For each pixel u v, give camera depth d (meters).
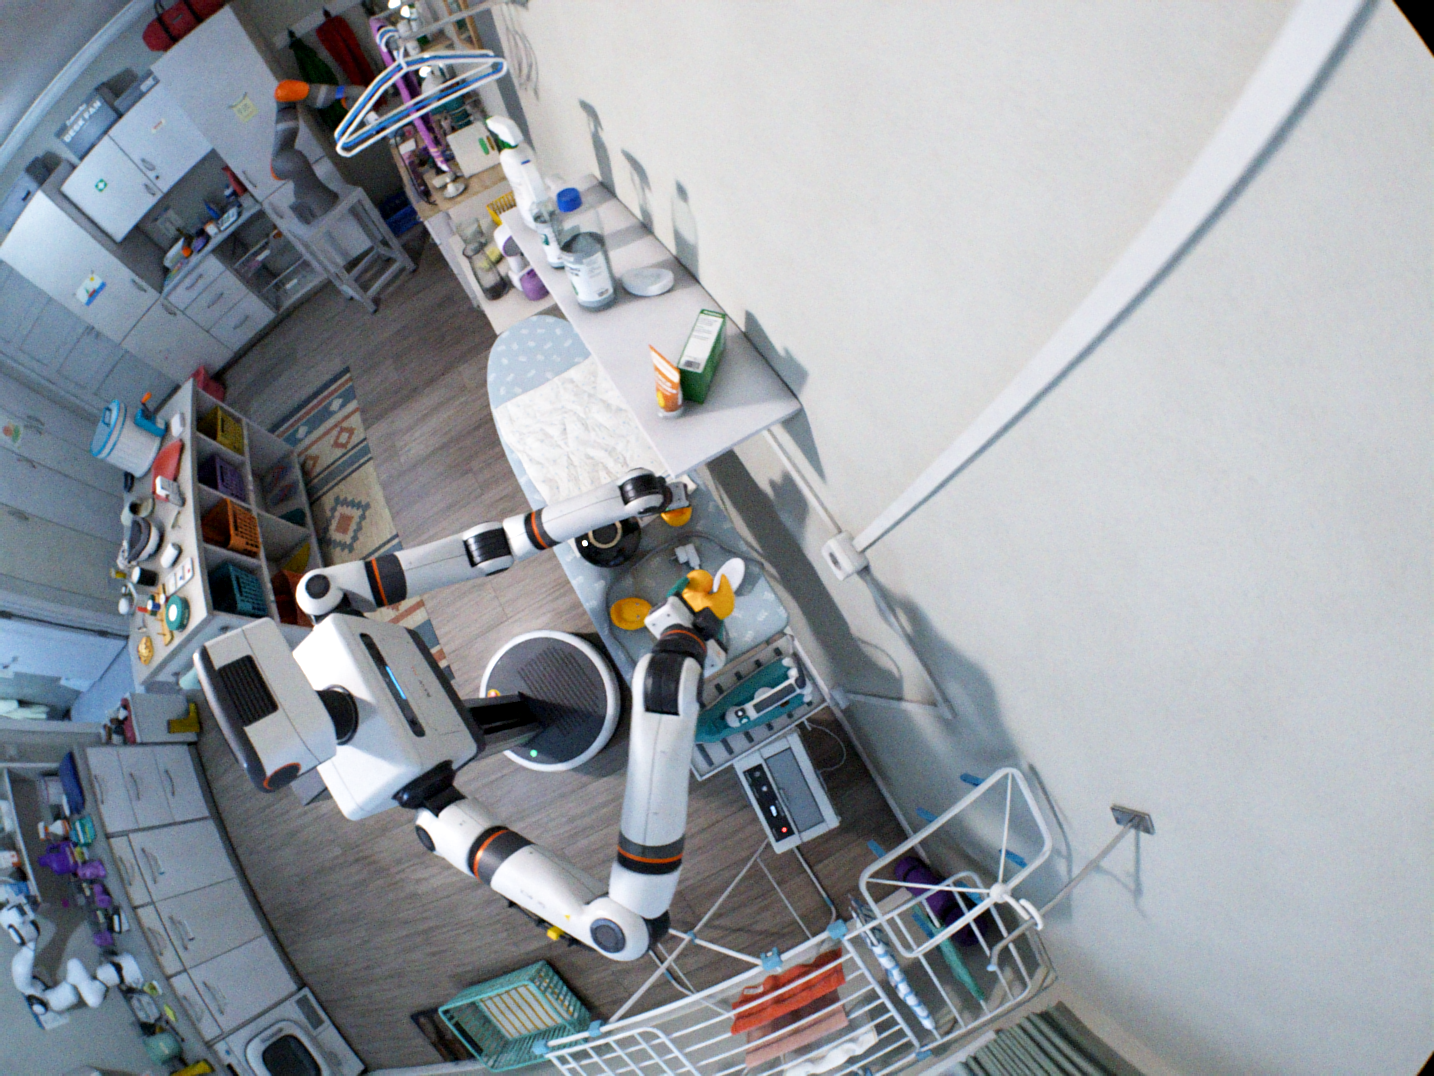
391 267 2.452
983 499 0.467
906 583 0.751
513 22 0.663
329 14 1.219
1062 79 0.140
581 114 0.756
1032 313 0.285
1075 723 0.460
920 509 0.601
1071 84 0.138
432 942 1.703
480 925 1.725
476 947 1.697
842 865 1.717
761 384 0.767
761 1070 1.013
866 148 0.318
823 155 0.367
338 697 0.599
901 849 0.572
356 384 2.411
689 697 0.519
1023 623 0.495
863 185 0.354
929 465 0.532
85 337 1.681
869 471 0.677
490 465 2.213
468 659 2.011
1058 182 0.196
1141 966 0.394
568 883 0.528
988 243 0.282
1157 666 0.307
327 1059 1.304
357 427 2.332
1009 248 0.268
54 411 1.718
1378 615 0.087
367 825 1.851
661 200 0.738
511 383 1.257
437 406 2.318
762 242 0.566
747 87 0.373
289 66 1.393
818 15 0.236
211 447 1.536
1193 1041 0.233
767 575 1.739
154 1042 0.603
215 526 1.580
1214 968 0.229
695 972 1.637
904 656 0.914
